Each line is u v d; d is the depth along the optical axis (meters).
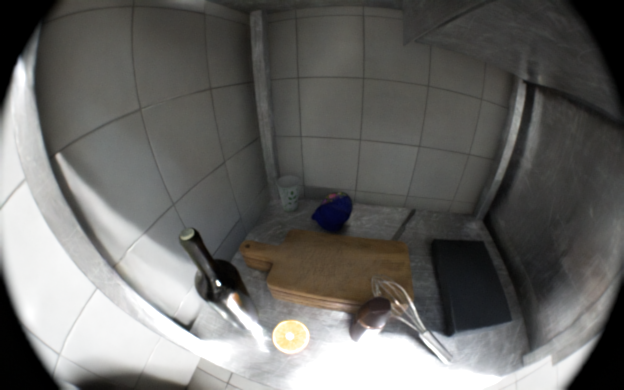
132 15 0.127
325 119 0.607
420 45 0.406
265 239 0.575
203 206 0.432
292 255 0.438
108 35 0.106
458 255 0.436
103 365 0.086
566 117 0.164
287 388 0.233
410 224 0.606
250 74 0.544
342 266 0.407
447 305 0.333
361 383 0.236
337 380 0.246
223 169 0.499
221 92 0.432
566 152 0.186
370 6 0.367
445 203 0.663
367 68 0.488
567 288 0.122
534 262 0.281
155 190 0.288
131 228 0.235
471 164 0.553
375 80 0.503
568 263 0.146
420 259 0.482
